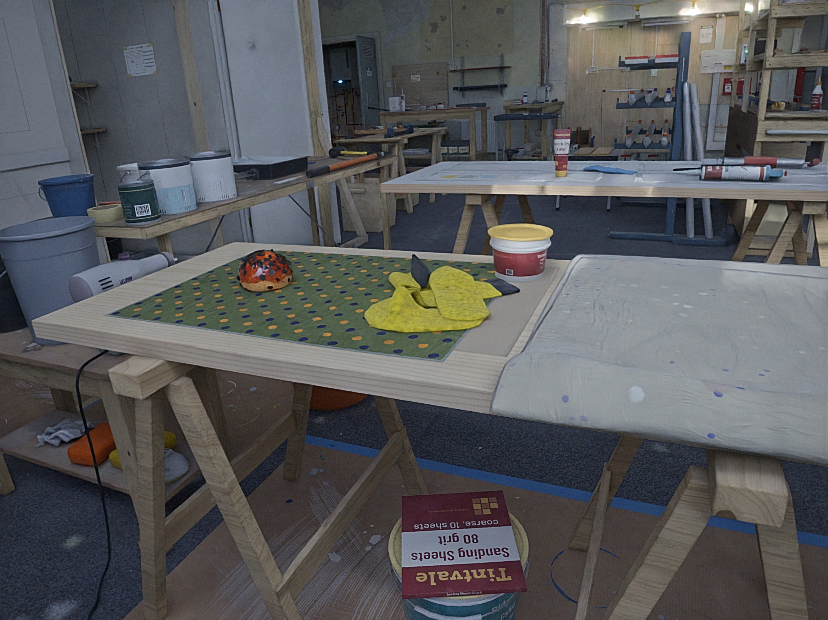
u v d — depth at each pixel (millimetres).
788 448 540
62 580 1429
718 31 7297
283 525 1590
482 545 1156
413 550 1154
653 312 905
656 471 1715
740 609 1236
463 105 7587
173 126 4201
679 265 1118
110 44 4169
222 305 1072
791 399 550
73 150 3066
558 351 699
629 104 3967
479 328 900
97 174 4689
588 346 804
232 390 2365
